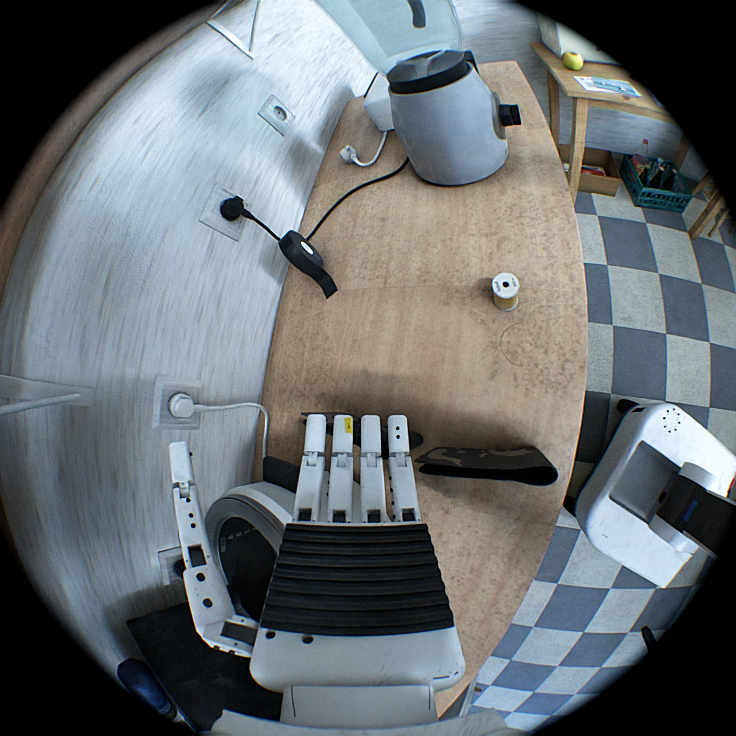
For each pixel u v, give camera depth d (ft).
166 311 0.969
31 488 0.402
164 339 0.980
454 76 0.524
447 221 1.059
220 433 1.297
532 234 0.859
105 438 0.748
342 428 0.587
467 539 0.845
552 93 1.742
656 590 1.403
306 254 1.225
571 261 0.772
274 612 0.219
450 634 0.202
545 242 0.830
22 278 0.361
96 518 0.656
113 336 0.765
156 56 0.376
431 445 0.981
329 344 1.298
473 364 0.942
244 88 0.900
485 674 2.416
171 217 0.880
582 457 2.697
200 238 1.041
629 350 2.489
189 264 1.024
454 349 0.986
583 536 2.438
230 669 0.563
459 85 0.548
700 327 1.758
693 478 0.812
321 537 0.351
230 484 1.362
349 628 0.212
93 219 0.569
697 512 0.632
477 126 0.688
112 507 0.739
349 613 0.232
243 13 0.519
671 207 1.830
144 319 0.881
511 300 0.800
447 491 0.920
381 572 0.296
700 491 0.692
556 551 2.594
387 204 1.241
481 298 0.952
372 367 1.159
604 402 2.636
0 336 0.310
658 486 1.596
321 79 1.359
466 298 0.983
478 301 0.957
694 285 1.796
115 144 0.507
